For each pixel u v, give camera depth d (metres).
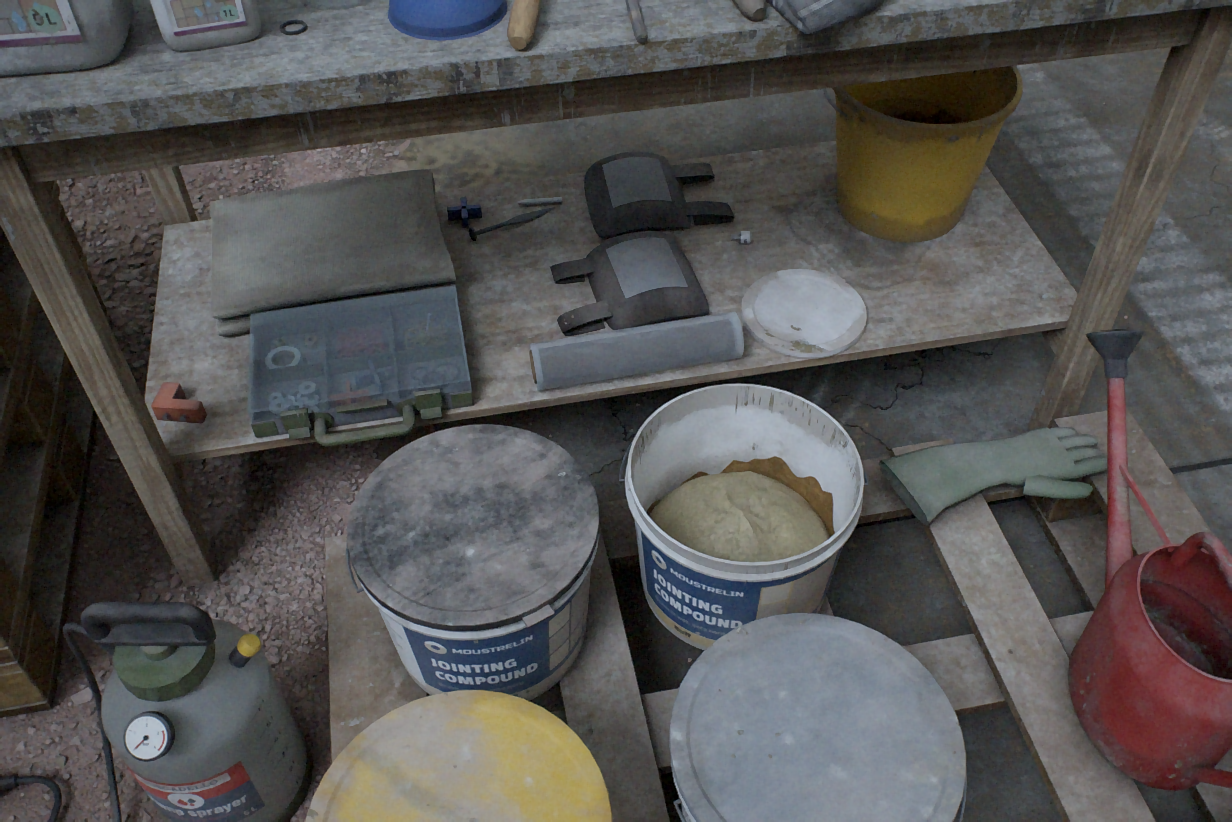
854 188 1.816
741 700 1.153
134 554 1.739
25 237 1.216
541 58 1.152
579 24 1.184
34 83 1.116
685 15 1.195
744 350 1.682
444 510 1.321
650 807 1.311
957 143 1.677
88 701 1.571
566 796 1.087
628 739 1.369
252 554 1.730
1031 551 1.725
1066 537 1.715
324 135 1.212
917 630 1.633
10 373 1.566
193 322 1.735
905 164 1.715
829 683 1.165
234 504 1.804
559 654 1.368
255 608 1.666
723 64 1.245
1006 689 1.412
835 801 1.081
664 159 1.951
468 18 1.162
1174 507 1.598
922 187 1.746
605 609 1.493
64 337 1.320
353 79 1.128
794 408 1.452
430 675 1.351
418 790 1.092
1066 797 1.315
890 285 1.778
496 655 1.287
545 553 1.279
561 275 1.778
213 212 1.819
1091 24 1.303
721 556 1.410
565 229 1.880
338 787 1.094
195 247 1.857
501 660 1.298
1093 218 2.271
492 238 1.866
